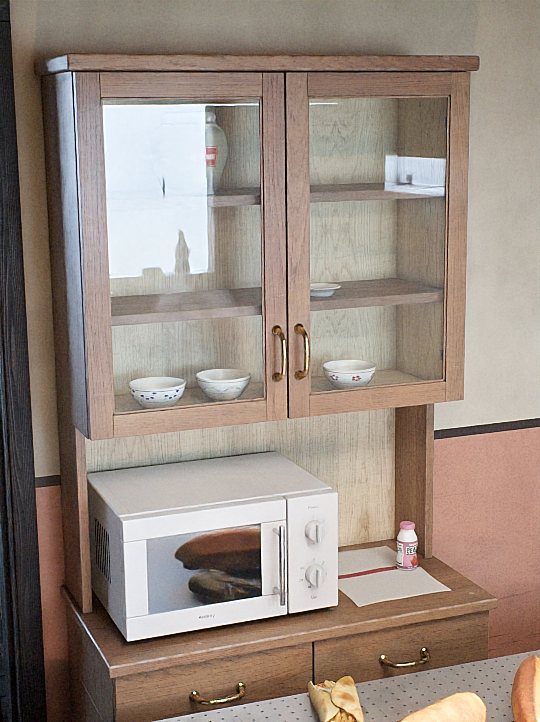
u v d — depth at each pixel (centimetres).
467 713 206.5
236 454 275.6
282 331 243.5
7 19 242.8
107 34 251.5
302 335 241.8
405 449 285.6
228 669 239.1
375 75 240.9
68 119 226.6
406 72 243.2
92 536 256.9
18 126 248.3
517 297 299.4
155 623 237.0
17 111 247.7
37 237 253.7
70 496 255.0
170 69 224.6
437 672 239.3
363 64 238.2
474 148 287.6
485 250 293.7
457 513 304.4
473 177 288.9
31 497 262.0
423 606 254.2
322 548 247.6
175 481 254.8
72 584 260.9
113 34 251.9
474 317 295.9
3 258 250.9
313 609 249.6
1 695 399.3
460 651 258.7
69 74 222.6
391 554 283.9
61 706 274.6
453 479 302.1
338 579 269.0
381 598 258.2
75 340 237.4
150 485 252.2
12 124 246.5
